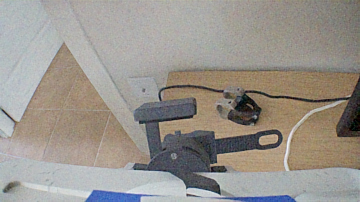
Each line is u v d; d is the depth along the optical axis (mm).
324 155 440
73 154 1215
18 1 1331
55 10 532
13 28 1331
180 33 561
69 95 1464
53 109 1433
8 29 1293
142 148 1078
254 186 107
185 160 149
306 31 485
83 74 1541
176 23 539
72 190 96
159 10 517
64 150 1241
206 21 521
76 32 585
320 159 438
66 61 1669
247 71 600
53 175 110
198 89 601
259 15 482
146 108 133
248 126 518
